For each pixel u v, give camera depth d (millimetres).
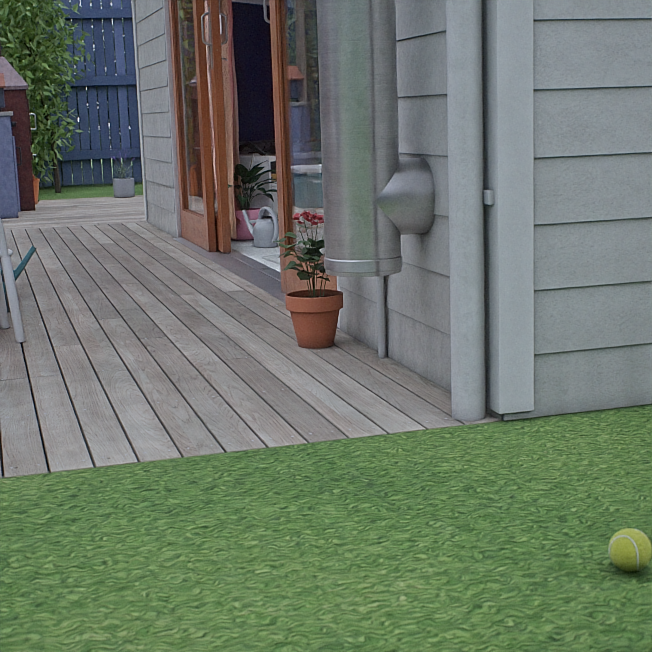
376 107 2910
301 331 3607
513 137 2587
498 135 2576
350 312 3782
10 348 3782
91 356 3611
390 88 2929
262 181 6749
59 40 11414
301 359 3460
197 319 4203
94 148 12689
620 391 2786
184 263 5821
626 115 2671
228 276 5298
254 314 4265
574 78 2616
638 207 2716
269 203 7049
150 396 3066
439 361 3061
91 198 10890
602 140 2662
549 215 2655
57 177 11878
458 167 2616
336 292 3682
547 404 2736
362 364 3365
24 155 9549
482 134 2621
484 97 2626
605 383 2772
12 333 4050
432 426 2684
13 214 8937
